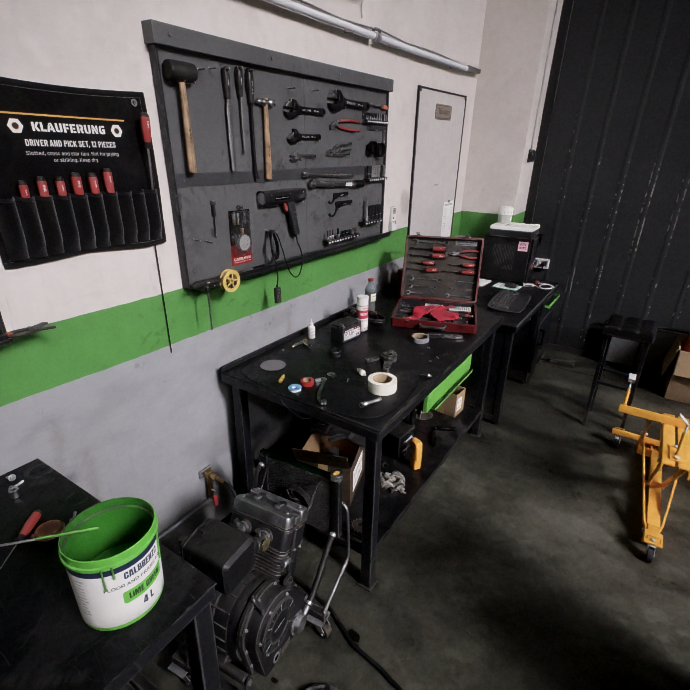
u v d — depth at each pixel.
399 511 2.175
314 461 2.136
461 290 2.884
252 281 2.162
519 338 3.689
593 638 1.856
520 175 3.801
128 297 1.664
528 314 3.130
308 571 2.105
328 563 2.145
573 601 1.998
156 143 1.620
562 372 3.997
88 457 1.684
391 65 2.703
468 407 3.050
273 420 2.552
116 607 0.953
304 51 2.104
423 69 3.016
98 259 1.545
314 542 2.255
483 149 3.890
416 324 2.573
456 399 2.880
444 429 2.783
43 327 1.349
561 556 2.210
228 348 2.134
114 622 0.967
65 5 1.319
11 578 1.093
